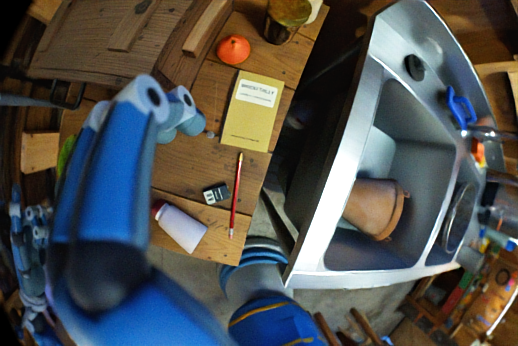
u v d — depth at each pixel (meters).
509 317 0.711
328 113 0.478
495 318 0.920
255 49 0.284
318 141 0.491
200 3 0.130
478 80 0.241
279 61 0.303
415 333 2.168
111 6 0.066
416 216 0.538
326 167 0.310
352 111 0.283
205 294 1.229
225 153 0.314
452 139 0.404
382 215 0.510
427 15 0.181
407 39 0.279
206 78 0.272
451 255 0.644
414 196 0.568
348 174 0.306
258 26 0.271
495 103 0.329
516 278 0.895
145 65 0.116
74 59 0.068
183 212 0.294
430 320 1.661
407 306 2.189
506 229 0.456
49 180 0.176
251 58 0.286
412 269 0.473
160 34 0.111
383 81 0.290
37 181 0.125
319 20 0.300
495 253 1.223
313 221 0.305
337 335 1.858
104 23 0.073
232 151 0.317
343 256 0.435
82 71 0.082
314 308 1.623
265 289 0.879
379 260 0.470
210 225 0.332
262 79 0.296
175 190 0.298
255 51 0.285
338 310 1.762
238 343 0.601
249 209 0.350
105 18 0.070
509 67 0.137
